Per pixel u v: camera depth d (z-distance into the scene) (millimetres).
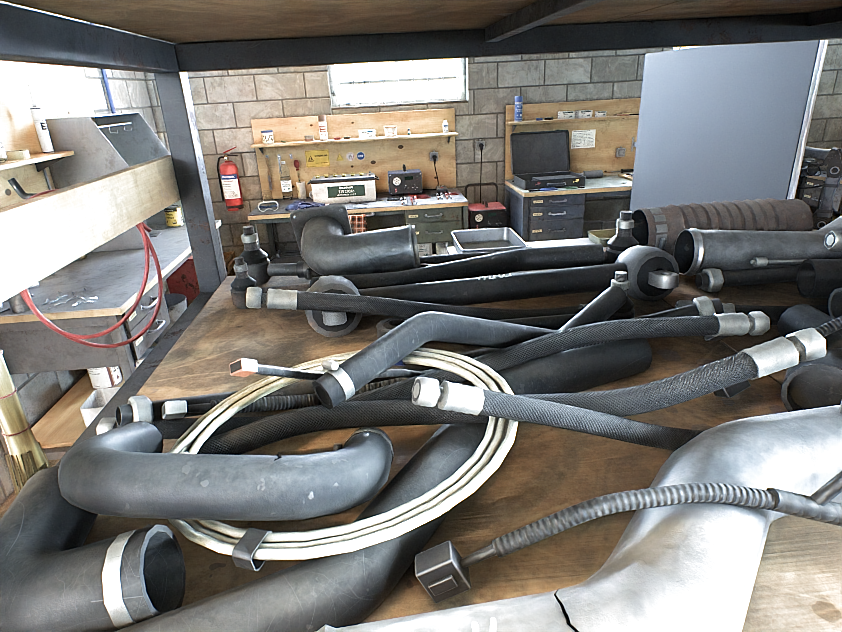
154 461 426
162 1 606
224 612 376
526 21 803
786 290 1028
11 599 386
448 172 4819
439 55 1095
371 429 554
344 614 395
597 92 4685
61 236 720
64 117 3079
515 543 412
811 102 2011
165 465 422
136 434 534
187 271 4029
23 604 382
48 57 636
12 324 2260
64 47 670
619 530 504
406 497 474
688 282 1093
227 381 807
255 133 4579
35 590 386
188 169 1141
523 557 481
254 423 586
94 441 477
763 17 1114
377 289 931
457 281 948
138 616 383
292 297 817
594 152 4849
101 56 762
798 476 464
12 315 2242
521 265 1100
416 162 4766
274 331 969
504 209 4628
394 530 406
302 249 1123
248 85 4461
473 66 4535
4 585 395
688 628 326
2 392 762
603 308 815
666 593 339
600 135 4797
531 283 956
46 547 437
